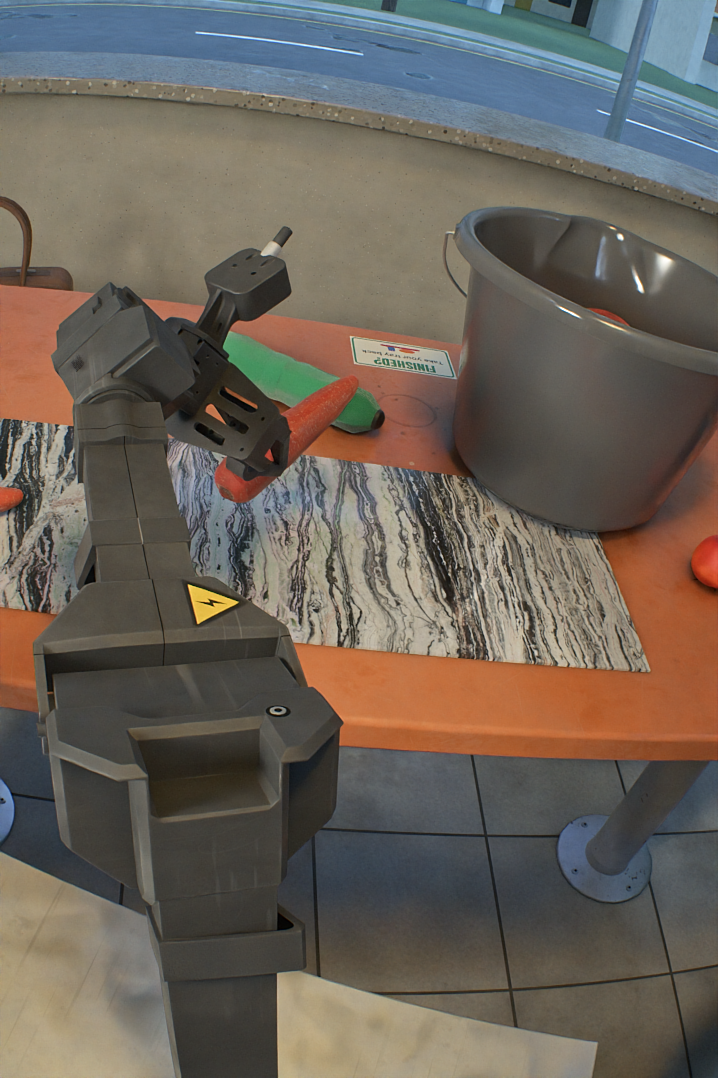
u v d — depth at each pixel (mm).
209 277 597
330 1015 585
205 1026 282
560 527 875
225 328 593
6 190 1744
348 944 1242
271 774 273
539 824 1489
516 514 876
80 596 339
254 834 267
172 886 261
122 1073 508
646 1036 1165
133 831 269
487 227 868
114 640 327
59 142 1689
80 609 334
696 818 1553
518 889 1374
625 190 1836
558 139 1834
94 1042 523
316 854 1362
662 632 784
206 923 270
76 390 460
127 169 1749
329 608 718
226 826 262
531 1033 594
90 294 1079
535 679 705
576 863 1423
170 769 275
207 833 260
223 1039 287
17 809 1296
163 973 265
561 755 682
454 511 858
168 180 1775
